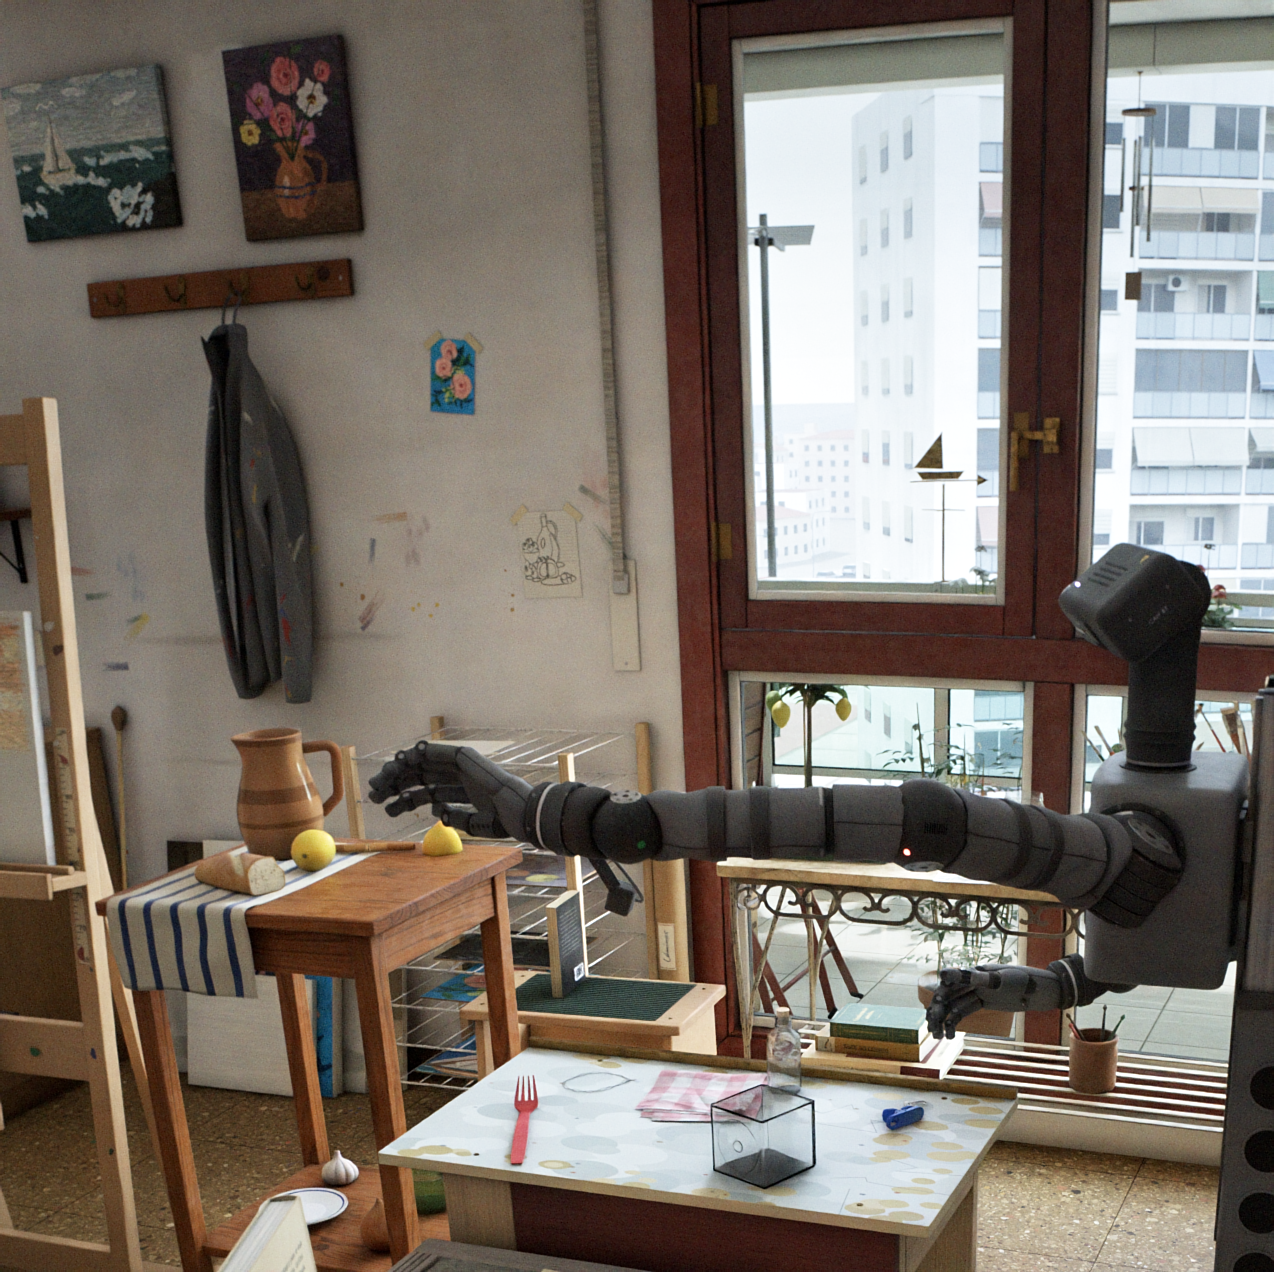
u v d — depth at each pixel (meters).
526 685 3.638
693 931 3.738
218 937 2.307
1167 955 1.827
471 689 3.684
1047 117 2.858
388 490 3.552
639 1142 1.962
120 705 3.998
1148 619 1.694
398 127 3.222
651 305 3.217
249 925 2.287
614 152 3.116
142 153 3.384
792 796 1.502
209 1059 4.078
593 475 3.397
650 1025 3.056
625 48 3.030
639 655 3.523
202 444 3.646
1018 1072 3.378
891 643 3.344
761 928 5.179
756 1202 1.814
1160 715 1.794
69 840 2.614
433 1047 3.646
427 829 3.864
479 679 3.668
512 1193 1.933
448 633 3.646
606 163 3.130
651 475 3.360
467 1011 3.149
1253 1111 1.915
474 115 3.167
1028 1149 3.670
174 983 2.365
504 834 1.578
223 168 3.368
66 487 3.800
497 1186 1.936
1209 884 1.776
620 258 3.198
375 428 3.503
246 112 3.276
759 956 4.011
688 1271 1.897
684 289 3.172
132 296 3.535
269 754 2.460
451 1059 3.808
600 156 3.108
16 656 2.493
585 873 3.534
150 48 3.308
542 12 3.047
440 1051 4.091
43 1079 4.028
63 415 3.726
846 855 1.522
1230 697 3.204
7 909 3.843
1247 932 1.846
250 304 3.475
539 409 3.375
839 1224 1.790
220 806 4.023
